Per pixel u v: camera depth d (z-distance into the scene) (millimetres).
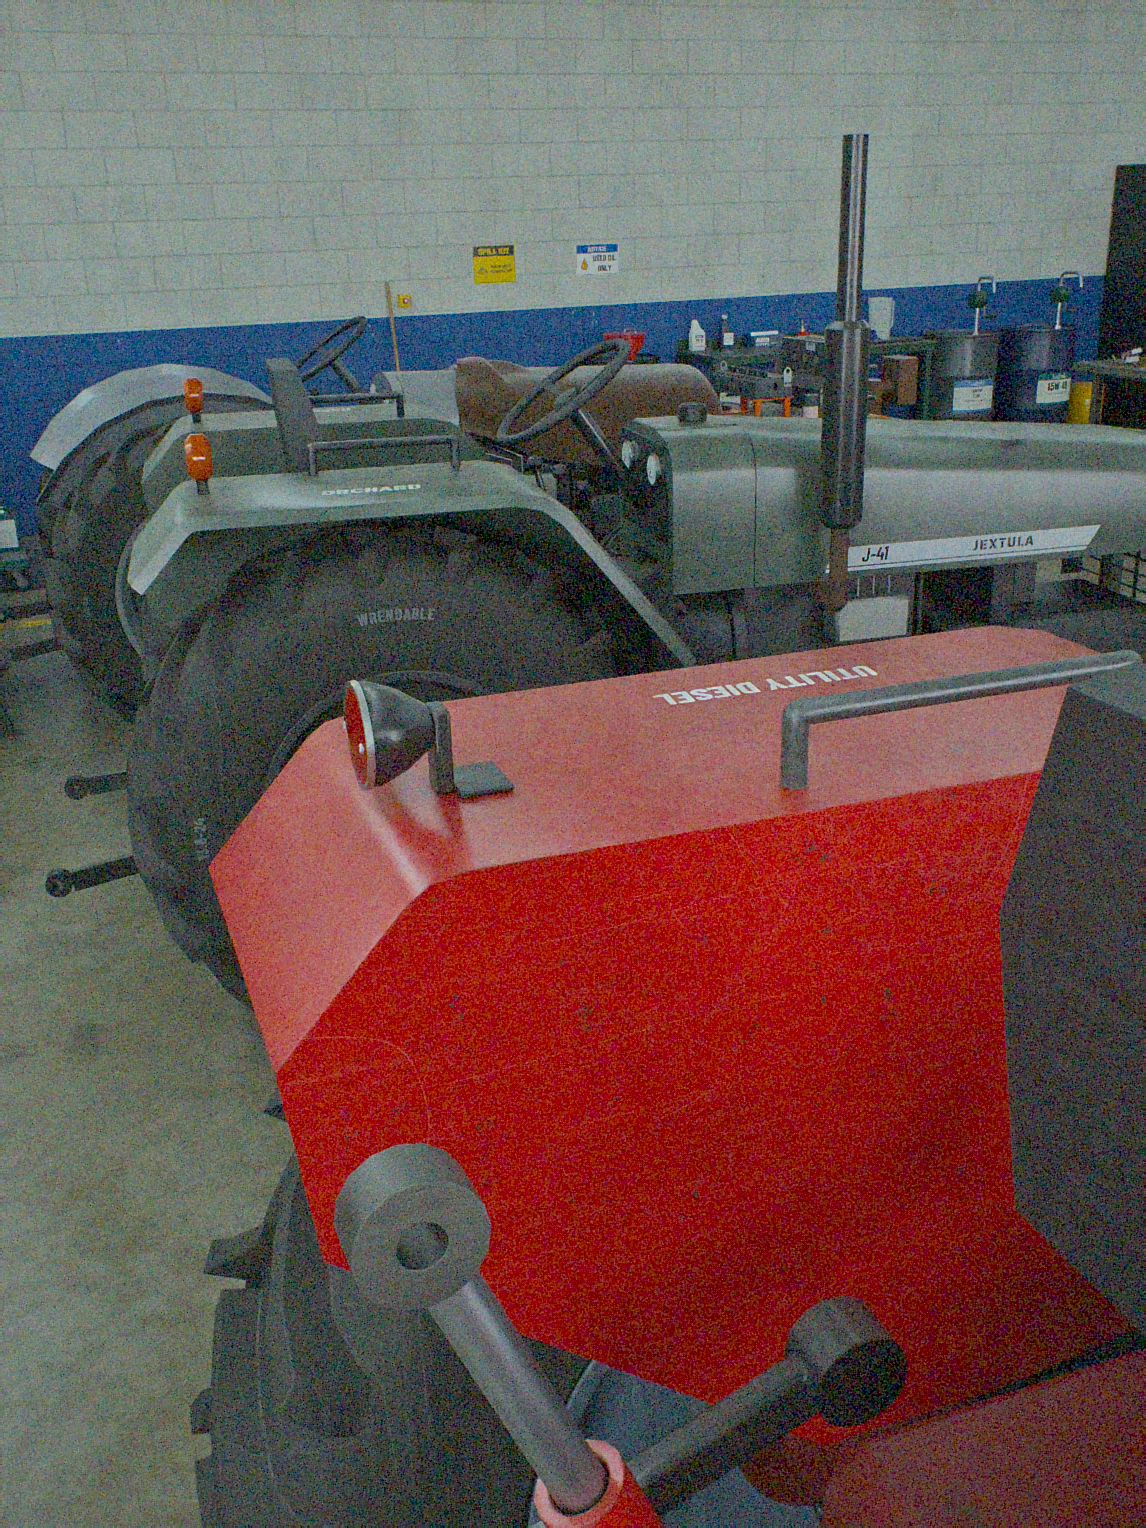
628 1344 1239
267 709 3065
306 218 9276
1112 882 750
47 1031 3576
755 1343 1290
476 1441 1292
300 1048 1037
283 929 1163
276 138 9060
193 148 8906
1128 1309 840
